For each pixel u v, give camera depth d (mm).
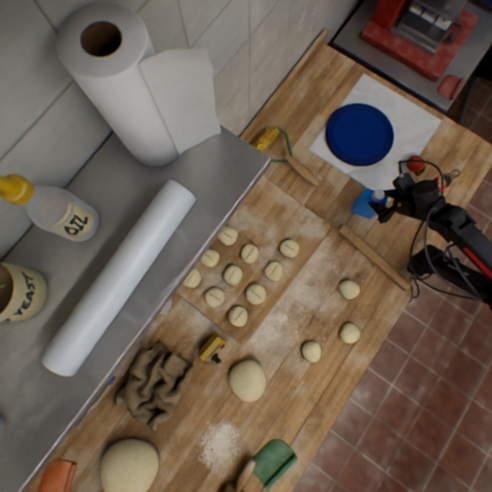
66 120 511
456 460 1875
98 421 1085
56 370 478
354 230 1208
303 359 1122
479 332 2009
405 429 1905
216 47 742
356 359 1121
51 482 1048
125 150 600
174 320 1147
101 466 1011
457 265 890
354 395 1940
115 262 507
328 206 1225
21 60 402
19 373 527
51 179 556
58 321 542
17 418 514
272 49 1007
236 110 1051
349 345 1130
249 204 1200
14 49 389
